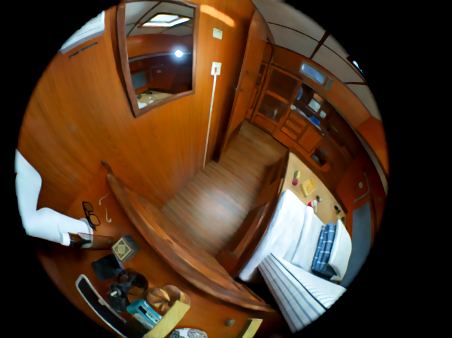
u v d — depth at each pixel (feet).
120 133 1.057
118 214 0.805
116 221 0.763
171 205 3.609
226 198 3.883
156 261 0.632
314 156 4.515
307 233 1.323
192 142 2.670
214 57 1.226
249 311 0.304
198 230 3.205
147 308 0.266
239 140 5.738
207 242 2.994
